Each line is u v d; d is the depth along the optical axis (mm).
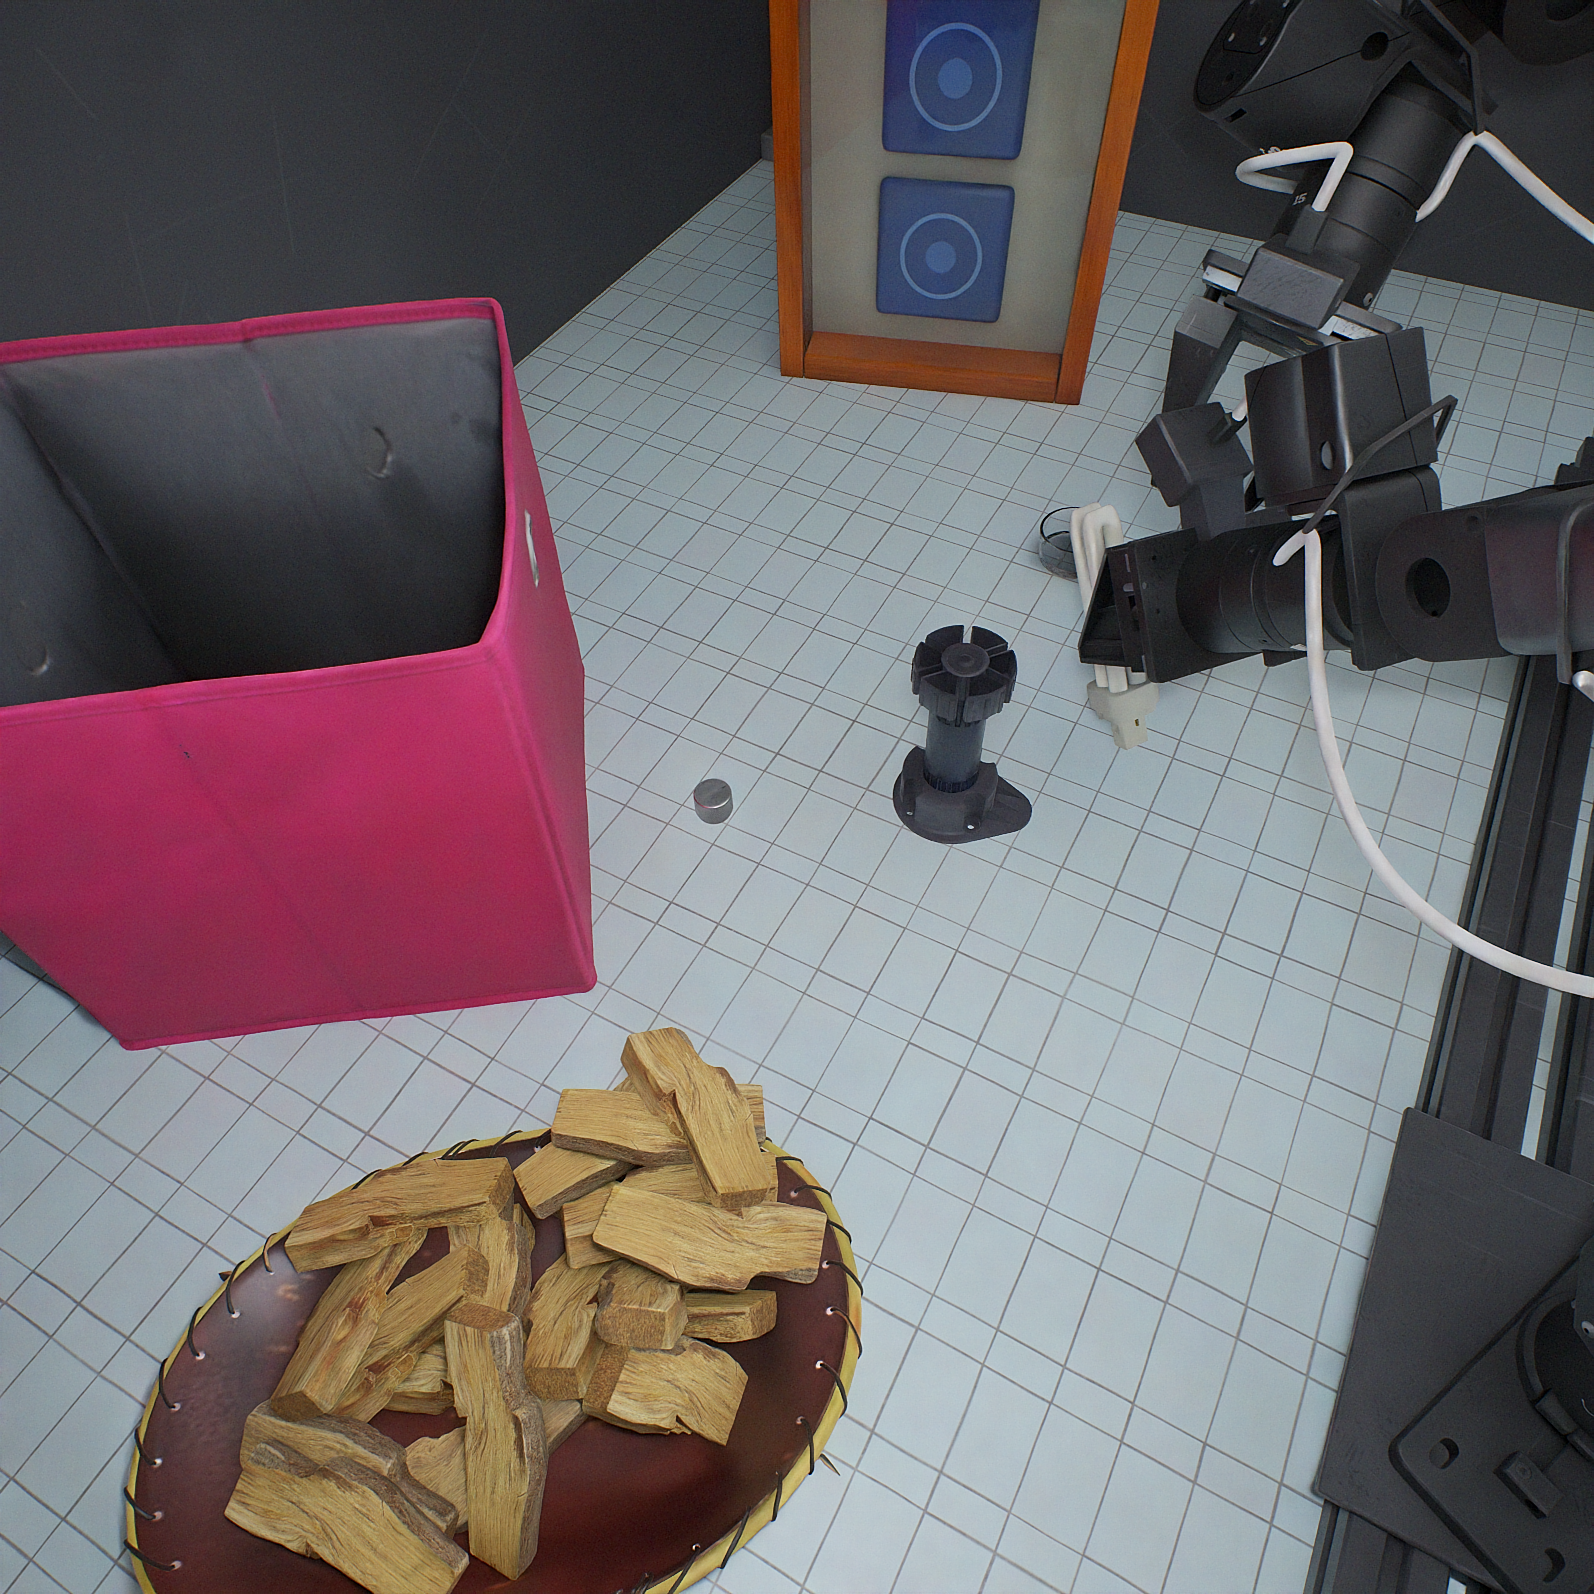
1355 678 820
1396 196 562
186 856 535
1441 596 455
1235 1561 506
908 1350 561
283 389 645
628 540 930
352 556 738
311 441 671
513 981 662
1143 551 584
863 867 732
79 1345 571
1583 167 1024
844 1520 519
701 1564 451
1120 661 641
